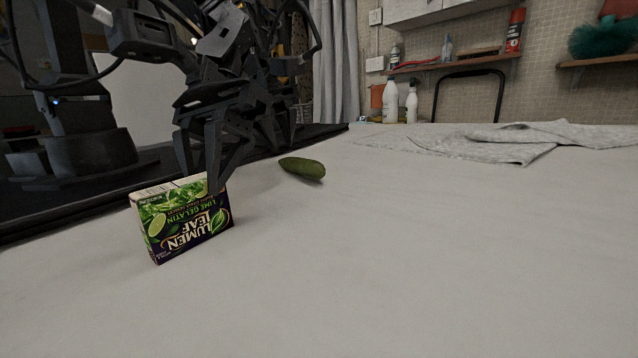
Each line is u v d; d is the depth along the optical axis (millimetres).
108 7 3502
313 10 1677
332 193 349
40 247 279
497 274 177
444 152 474
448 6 972
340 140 733
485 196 296
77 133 421
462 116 1252
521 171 362
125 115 1532
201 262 224
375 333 143
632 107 886
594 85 930
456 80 1221
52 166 414
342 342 140
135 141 1593
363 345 137
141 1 3419
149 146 1663
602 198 265
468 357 126
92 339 157
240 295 181
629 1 787
